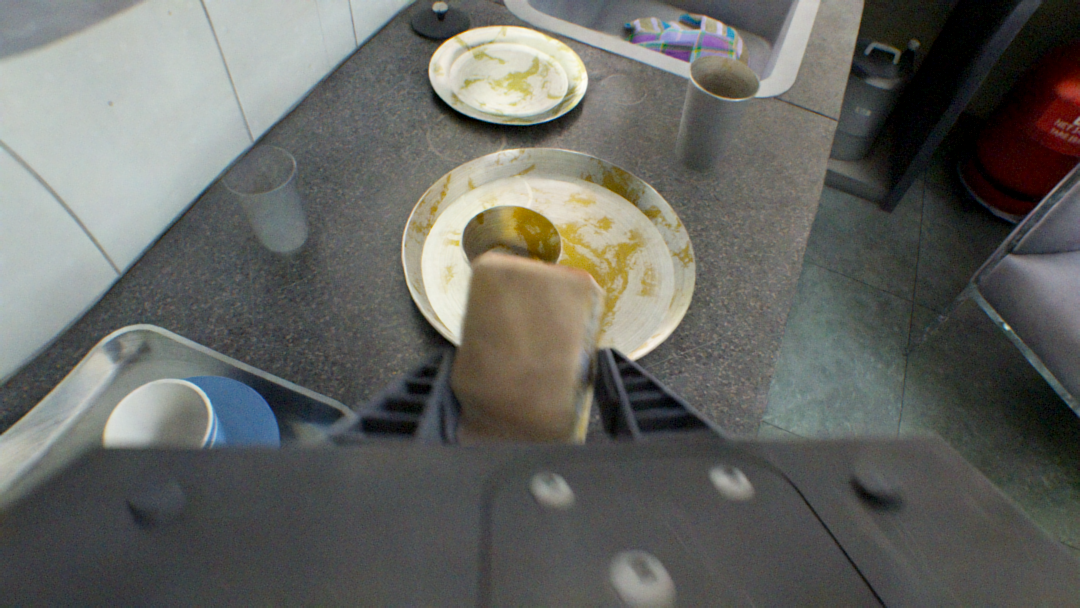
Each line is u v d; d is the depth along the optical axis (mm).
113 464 80
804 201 709
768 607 62
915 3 1933
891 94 1744
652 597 62
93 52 458
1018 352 1705
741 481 80
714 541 71
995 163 1810
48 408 461
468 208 642
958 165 1980
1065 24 1835
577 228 645
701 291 622
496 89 748
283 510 73
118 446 84
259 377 496
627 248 639
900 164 1890
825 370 1594
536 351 141
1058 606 62
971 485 82
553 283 141
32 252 470
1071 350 1227
